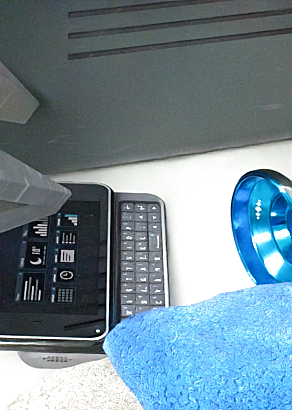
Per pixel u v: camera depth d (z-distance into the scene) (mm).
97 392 396
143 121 544
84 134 536
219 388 380
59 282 465
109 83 525
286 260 495
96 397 393
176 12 516
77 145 538
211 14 523
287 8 536
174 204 545
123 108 536
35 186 368
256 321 410
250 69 548
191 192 554
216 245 521
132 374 392
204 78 542
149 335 398
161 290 473
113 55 518
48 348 437
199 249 518
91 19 504
